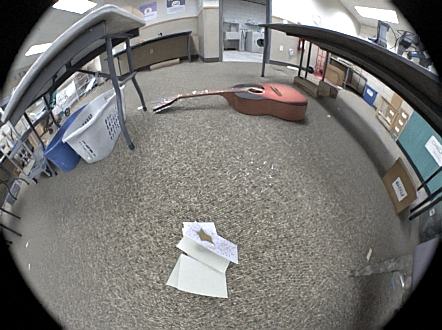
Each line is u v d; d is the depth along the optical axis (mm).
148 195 487
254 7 2739
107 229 364
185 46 2409
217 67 1781
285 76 1652
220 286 258
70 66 246
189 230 320
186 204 472
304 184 516
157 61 2485
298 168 571
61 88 2026
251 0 2422
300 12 1192
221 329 160
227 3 2546
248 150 640
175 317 183
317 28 401
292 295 232
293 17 1350
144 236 379
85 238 298
